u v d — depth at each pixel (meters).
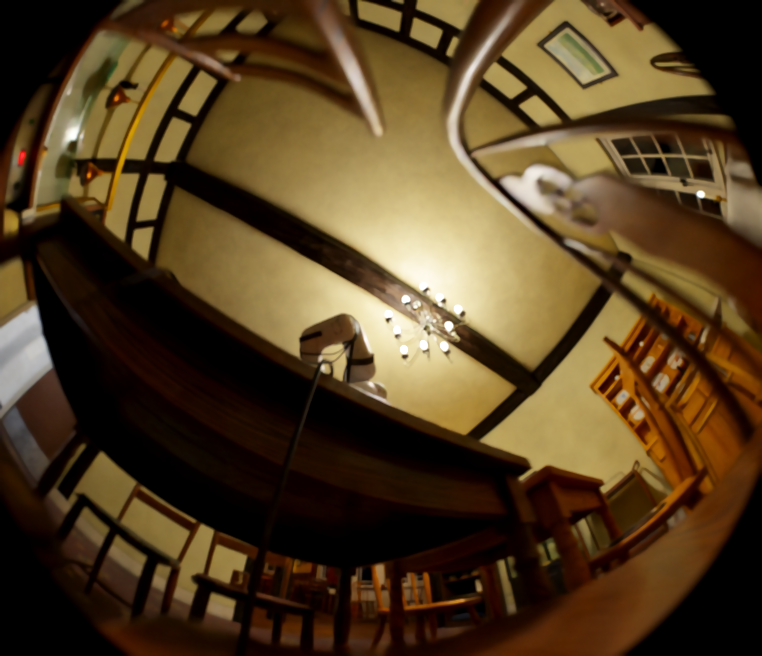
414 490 0.243
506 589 1.202
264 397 0.241
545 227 0.323
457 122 0.172
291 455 0.140
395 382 2.912
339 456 0.235
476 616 0.413
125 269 0.187
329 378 0.269
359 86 0.159
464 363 2.788
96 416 0.356
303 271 2.324
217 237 2.135
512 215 2.021
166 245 2.124
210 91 1.236
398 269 2.312
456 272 2.311
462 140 0.225
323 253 2.021
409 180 1.933
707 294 0.670
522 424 2.644
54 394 0.694
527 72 0.868
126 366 0.146
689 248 0.050
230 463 0.346
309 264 2.294
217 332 0.223
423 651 0.053
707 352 0.257
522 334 2.610
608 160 1.071
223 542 0.559
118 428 0.368
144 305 0.209
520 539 0.225
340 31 0.072
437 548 0.349
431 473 0.282
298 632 0.805
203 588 0.228
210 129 1.572
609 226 0.144
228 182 1.882
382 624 0.471
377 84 1.479
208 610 0.551
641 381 0.343
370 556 0.473
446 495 0.258
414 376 2.870
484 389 2.977
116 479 0.921
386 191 1.985
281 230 1.924
